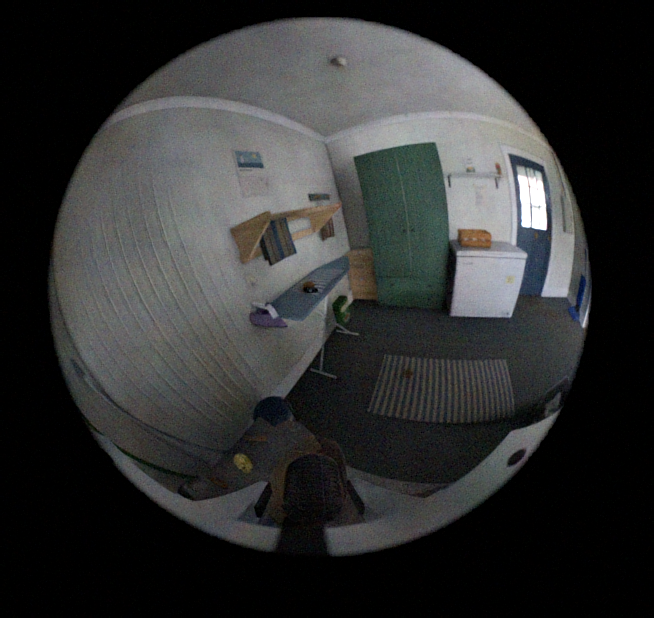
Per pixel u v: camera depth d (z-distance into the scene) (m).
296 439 0.651
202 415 0.673
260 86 0.541
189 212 0.668
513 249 0.922
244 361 1.001
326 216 1.468
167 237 0.586
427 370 1.147
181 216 0.633
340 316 1.943
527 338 0.765
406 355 1.384
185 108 0.385
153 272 0.539
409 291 1.885
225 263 0.895
